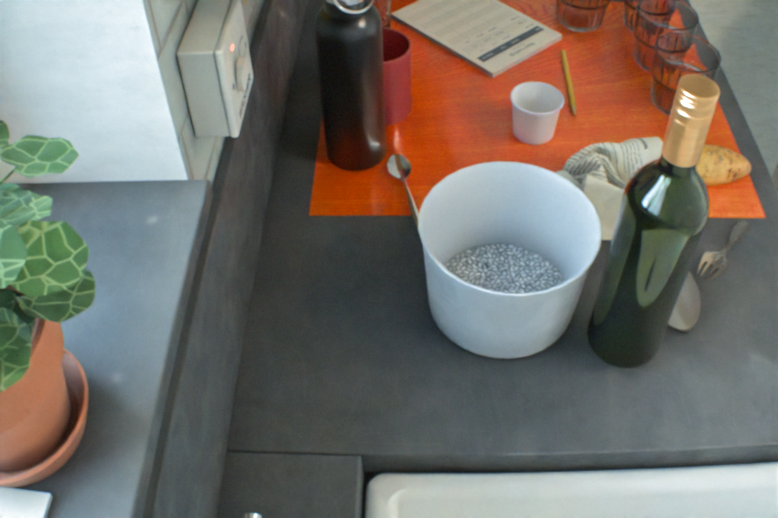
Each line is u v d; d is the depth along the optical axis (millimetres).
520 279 827
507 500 706
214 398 672
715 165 887
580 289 732
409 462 717
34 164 379
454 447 709
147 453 472
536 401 738
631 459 709
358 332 798
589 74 1077
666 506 719
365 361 774
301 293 833
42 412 428
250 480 691
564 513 728
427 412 734
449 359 773
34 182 639
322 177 949
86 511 443
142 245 586
